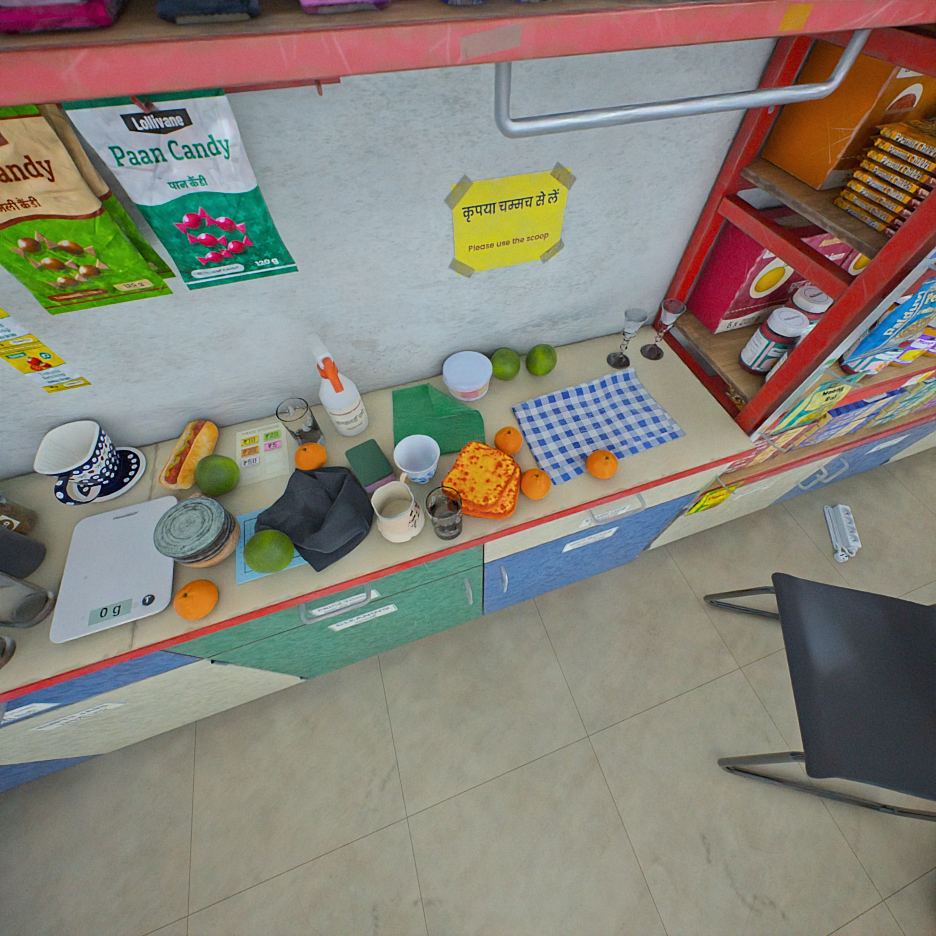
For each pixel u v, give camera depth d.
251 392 0.792
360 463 0.749
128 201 0.500
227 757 1.219
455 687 1.326
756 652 1.393
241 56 0.259
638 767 1.215
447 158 0.579
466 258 0.713
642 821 1.147
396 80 0.493
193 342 0.672
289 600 0.644
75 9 0.246
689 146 0.684
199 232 0.452
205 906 1.048
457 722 1.273
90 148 0.453
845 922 1.042
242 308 0.654
